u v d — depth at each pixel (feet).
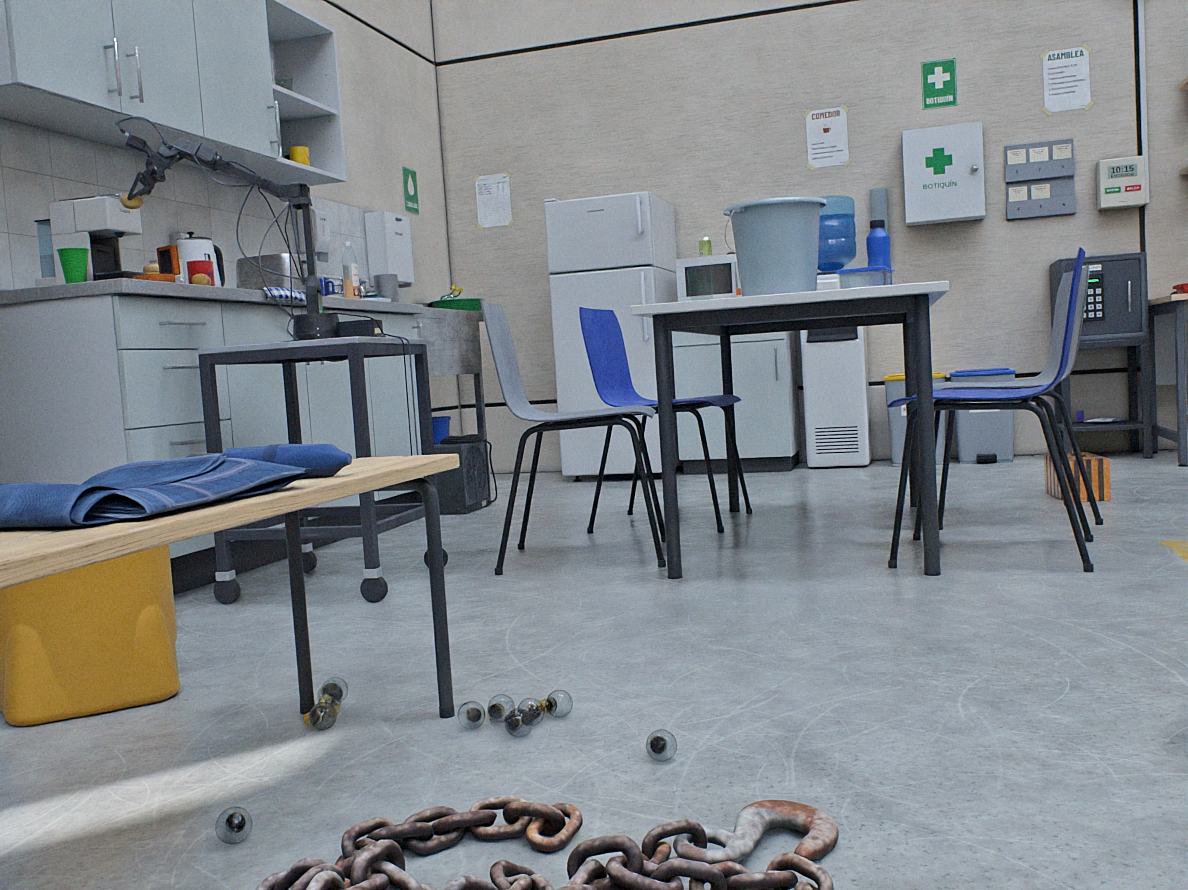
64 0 10.168
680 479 17.928
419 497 15.451
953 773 4.831
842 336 17.773
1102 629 7.058
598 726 5.775
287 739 5.889
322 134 15.232
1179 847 4.001
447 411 20.598
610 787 4.923
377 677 7.017
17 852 4.623
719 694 6.197
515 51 20.273
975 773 4.816
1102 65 17.434
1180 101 17.159
